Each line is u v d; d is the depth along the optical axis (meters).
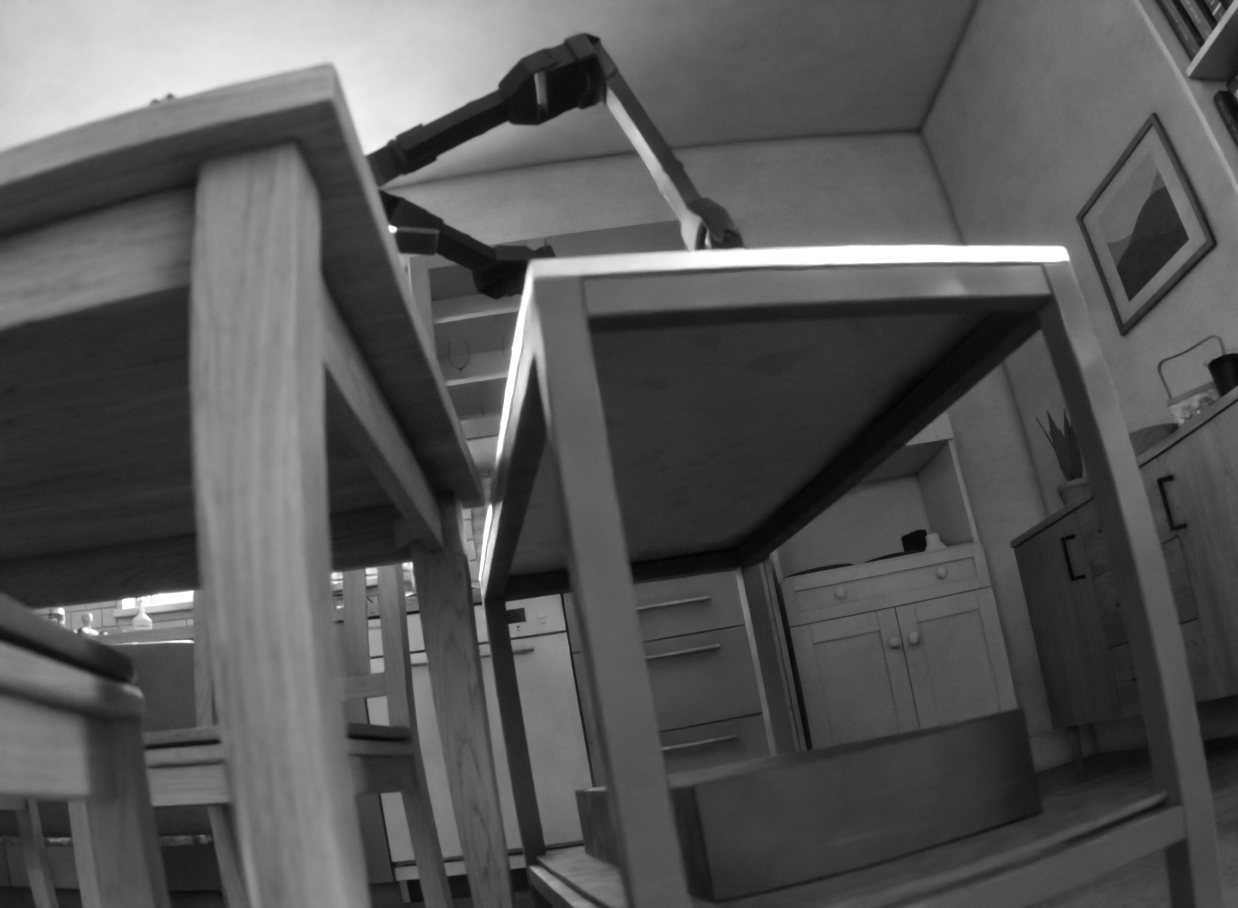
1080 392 0.768
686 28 3.267
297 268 0.515
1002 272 0.786
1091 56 2.633
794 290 0.736
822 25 3.339
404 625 1.521
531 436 0.907
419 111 3.448
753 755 2.635
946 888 0.617
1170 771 0.666
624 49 3.329
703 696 2.685
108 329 0.690
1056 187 3.054
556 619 2.735
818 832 0.732
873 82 3.714
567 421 0.662
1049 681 2.797
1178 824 0.643
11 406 0.768
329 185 0.591
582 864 1.216
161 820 1.759
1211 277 2.300
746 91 3.677
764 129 3.945
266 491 0.471
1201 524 1.938
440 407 0.973
